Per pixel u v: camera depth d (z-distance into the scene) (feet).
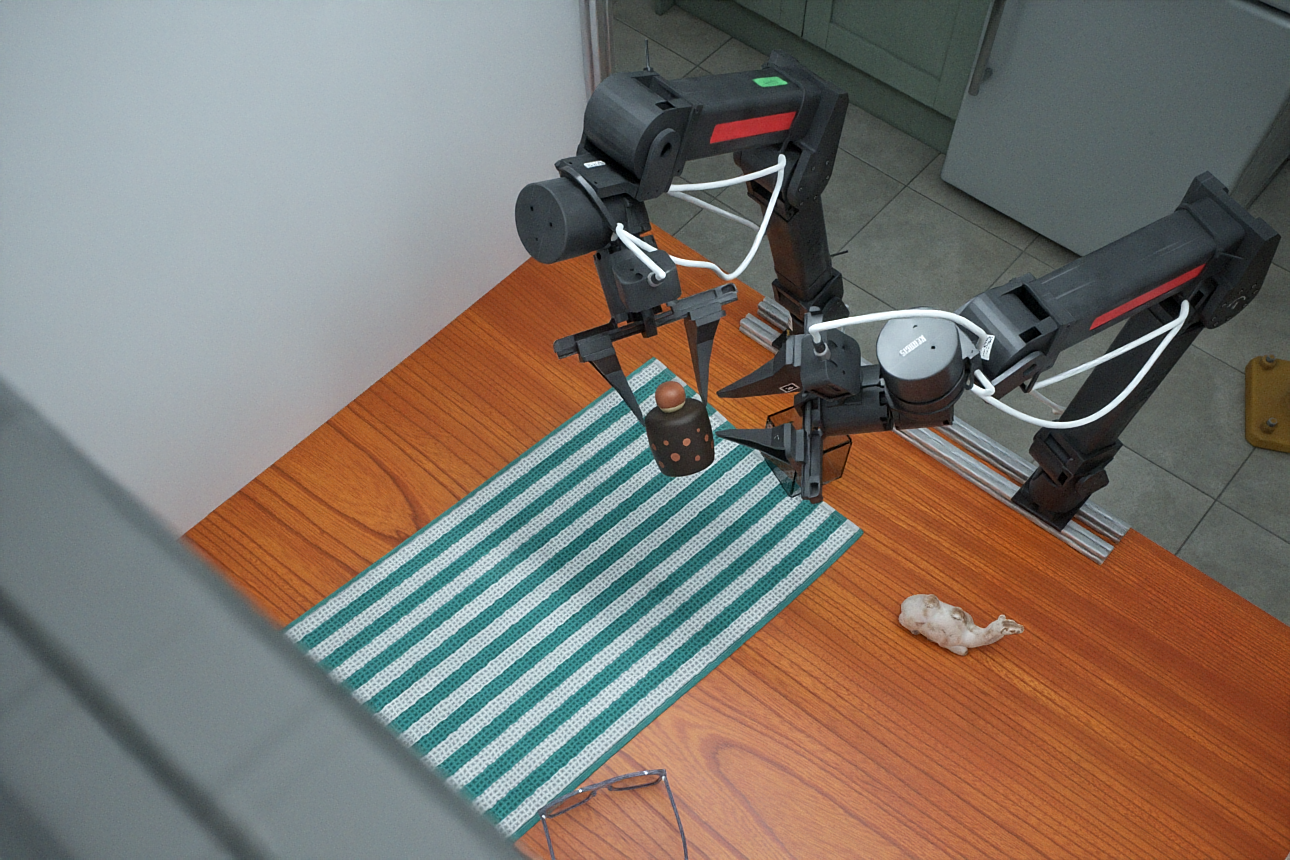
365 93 3.722
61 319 3.338
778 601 4.179
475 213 4.532
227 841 0.208
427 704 3.981
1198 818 3.799
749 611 4.158
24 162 2.970
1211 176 3.044
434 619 4.143
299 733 0.214
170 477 4.086
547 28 4.223
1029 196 8.022
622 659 4.064
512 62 4.183
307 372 4.315
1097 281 2.898
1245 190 7.641
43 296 3.246
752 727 3.948
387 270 4.322
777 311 4.797
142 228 3.366
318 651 4.081
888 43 8.209
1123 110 7.081
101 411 3.660
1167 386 7.713
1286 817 3.802
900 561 4.272
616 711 3.967
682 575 4.232
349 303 4.265
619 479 4.442
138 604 0.227
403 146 3.999
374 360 4.586
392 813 0.207
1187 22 6.446
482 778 3.850
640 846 3.746
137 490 3.998
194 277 3.625
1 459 0.244
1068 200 7.824
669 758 3.893
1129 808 3.814
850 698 4.002
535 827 3.777
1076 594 4.204
